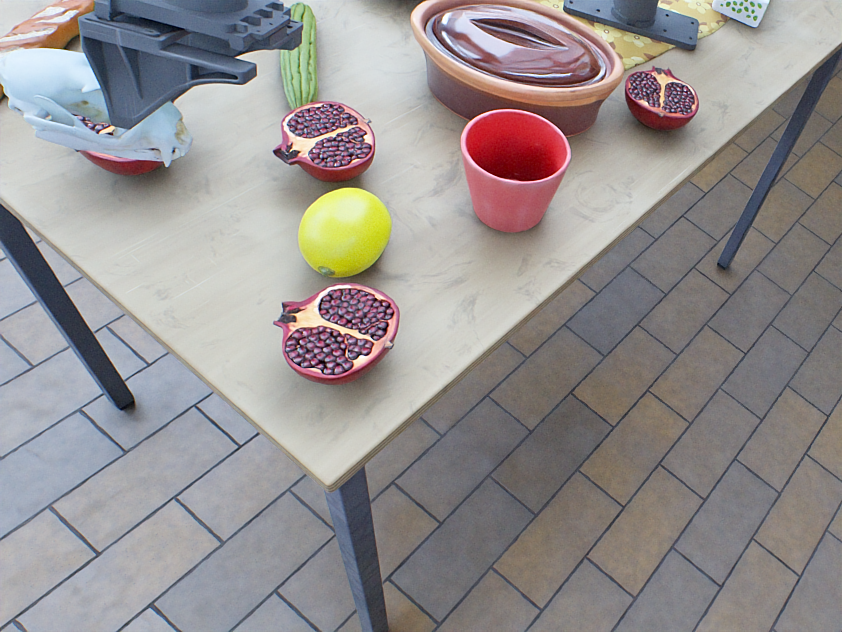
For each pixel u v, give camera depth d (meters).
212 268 0.682
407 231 0.767
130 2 0.481
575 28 0.918
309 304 0.638
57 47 0.761
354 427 0.634
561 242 0.817
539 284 0.776
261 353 0.649
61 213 0.671
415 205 0.789
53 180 0.687
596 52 0.904
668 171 0.932
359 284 0.715
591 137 0.928
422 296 0.727
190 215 0.706
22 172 0.683
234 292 0.674
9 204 0.663
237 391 0.624
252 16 0.516
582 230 0.835
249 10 0.523
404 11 0.965
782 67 1.140
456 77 0.831
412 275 0.738
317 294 0.646
